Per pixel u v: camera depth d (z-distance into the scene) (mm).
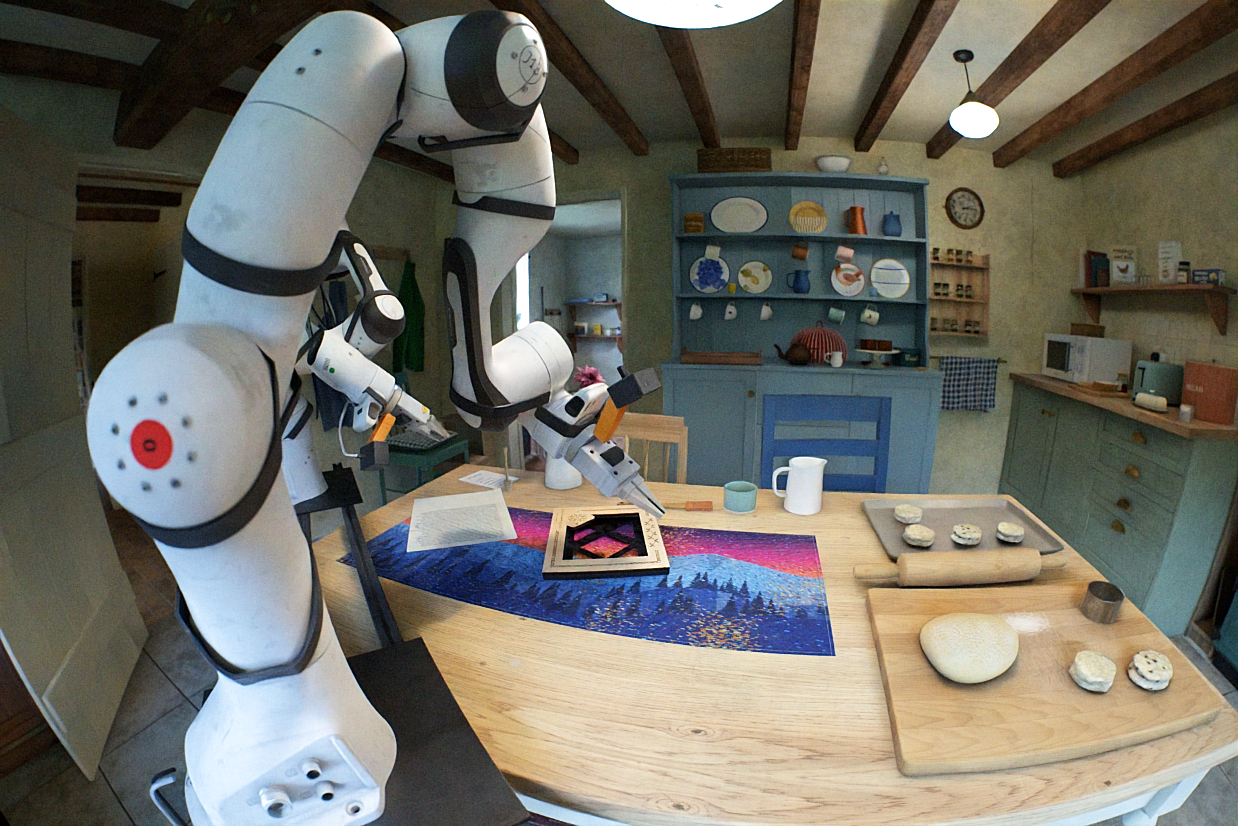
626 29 1405
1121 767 215
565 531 842
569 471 1117
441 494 1062
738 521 928
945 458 2572
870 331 2556
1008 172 2137
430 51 267
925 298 2288
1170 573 975
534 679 485
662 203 2736
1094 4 618
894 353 2177
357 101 228
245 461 179
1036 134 1617
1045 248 2159
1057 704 314
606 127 2411
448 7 1140
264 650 222
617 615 621
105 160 873
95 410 118
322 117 211
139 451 128
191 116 1208
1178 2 445
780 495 964
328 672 268
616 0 580
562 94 1950
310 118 206
